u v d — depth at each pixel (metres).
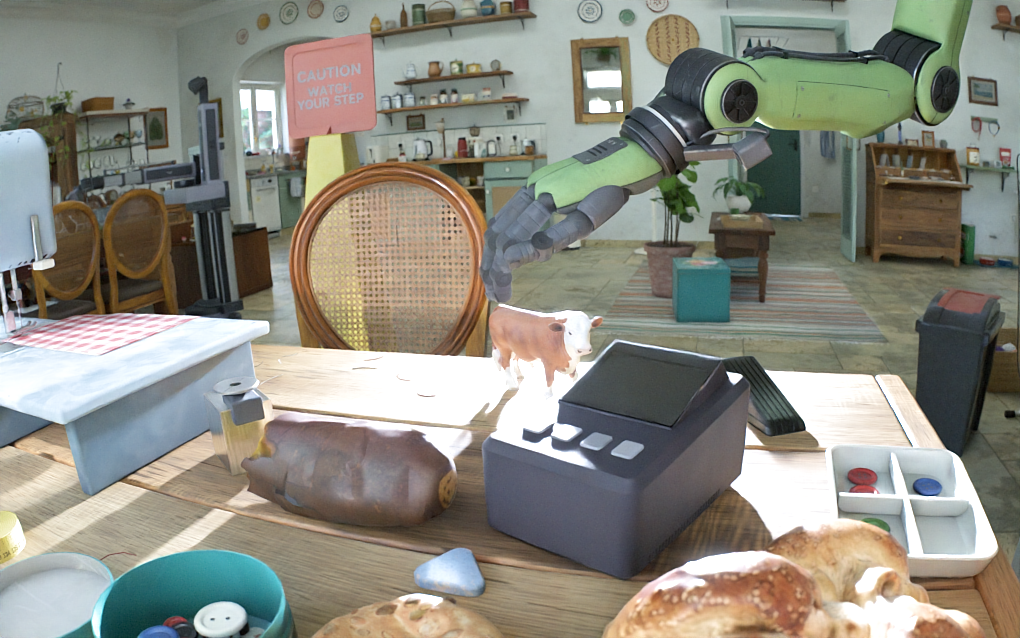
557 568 0.347
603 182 0.516
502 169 6.185
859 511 0.352
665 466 0.323
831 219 8.549
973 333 1.724
